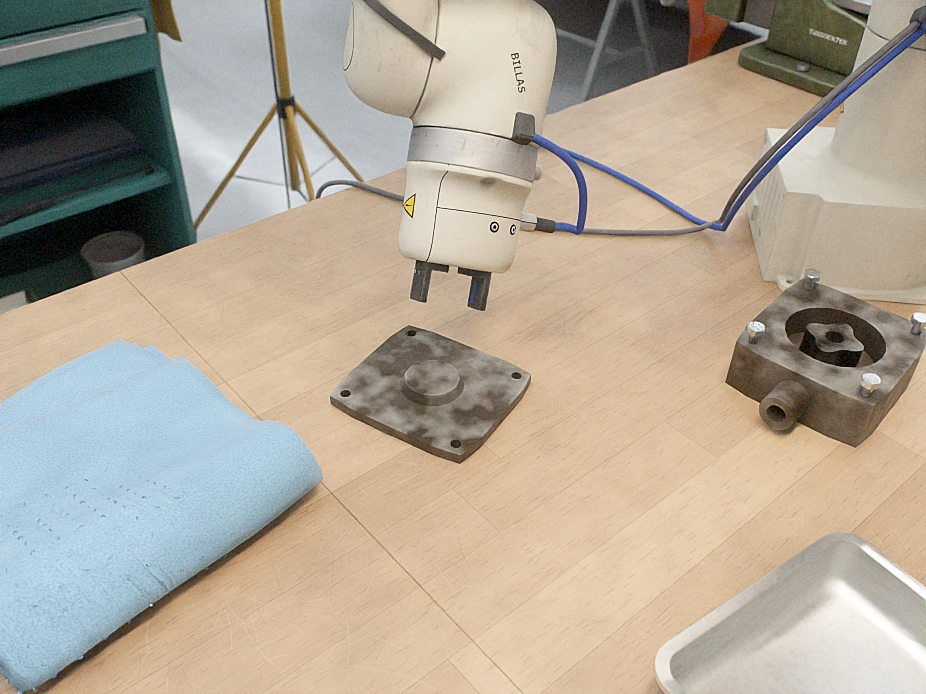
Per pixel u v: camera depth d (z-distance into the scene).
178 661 0.408
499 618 0.429
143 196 1.939
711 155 0.821
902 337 0.553
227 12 3.805
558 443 0.523
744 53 0.985
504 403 0.539
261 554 0.456
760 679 0.402
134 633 0.419
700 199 0.755
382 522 0.474
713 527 0.475
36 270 1.991
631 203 0.748
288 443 0.457
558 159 0.809
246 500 0.440
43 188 1.685
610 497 0.491
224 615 0.427
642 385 0.565
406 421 0.525
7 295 1.855
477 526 0.473
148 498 0.427
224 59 3.382
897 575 0.418
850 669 0.407
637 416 0.542
